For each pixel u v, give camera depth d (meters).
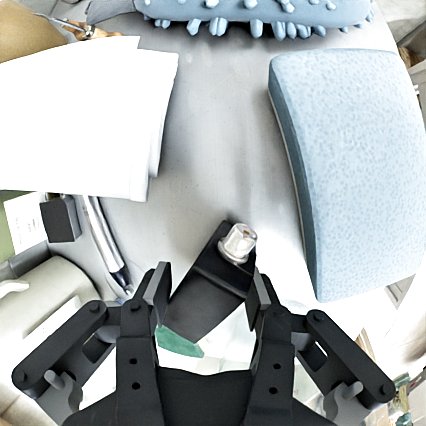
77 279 0.227
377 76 0.052
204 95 0.130
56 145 0.093
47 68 0.073
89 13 0.082
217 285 0.085
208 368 0.641
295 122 0.077
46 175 0.096
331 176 0.079
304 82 0.068
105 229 0.187
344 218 0.082
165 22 0.092
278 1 0.054
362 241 0.082
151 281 0.089
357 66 0.055
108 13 0.084
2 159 0.079
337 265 0.090
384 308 0.973
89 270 0.245
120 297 0.240
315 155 0.078
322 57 0.060
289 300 0.165
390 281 0.081
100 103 0.091
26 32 0.056
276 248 0.153
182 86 0.132
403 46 0.342
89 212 0.175
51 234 0.187
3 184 0.086
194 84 0.129
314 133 0.075
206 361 0.678
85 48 0.082
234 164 0.142
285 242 0.149
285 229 0.146
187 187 0.158
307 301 0.160
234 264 0.096
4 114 0.066
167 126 0.146
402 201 0.068
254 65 0.112
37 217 0.180
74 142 0.097
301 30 0.072
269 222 0.148
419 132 0.052
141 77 0.088
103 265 0.227
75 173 0.102
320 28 0.065
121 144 0.105
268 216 0.146
